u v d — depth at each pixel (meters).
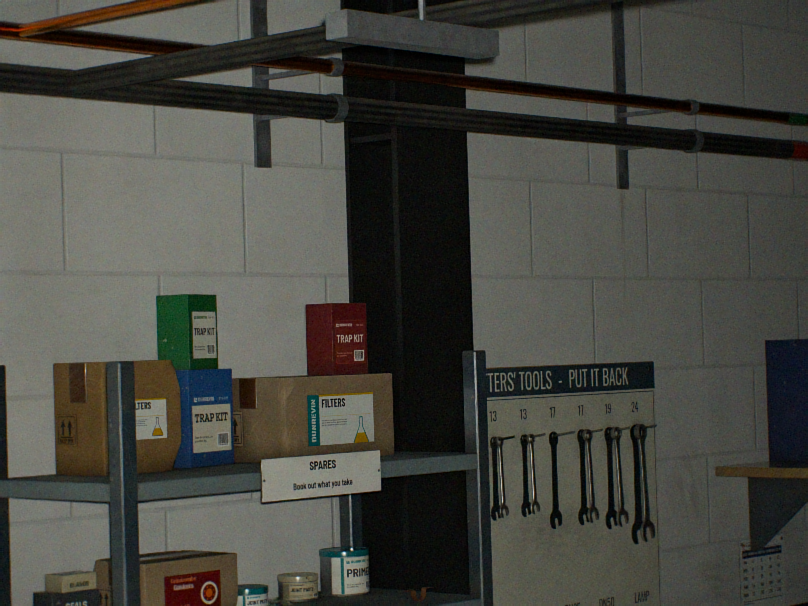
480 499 4.055
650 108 4.842
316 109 4.003
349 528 4.291
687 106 4.921
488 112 4.386
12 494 3.610
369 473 3.828
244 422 3.980
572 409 4.882
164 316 3.883
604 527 4.955
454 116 4.293
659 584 5.107
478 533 4.054
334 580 4.150
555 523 4.820
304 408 3.942
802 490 5.326
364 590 4.166
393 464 3.881
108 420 3.426
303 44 3.175
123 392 3.413
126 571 3.404
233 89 3.848
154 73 3.413
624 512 4.960
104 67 3.500
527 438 4.728
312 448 3.955
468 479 4.071
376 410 4.088
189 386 3.846
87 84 3.530
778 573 5.524
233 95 3.843
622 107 5.093
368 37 2.787
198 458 3.862
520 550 4.724
